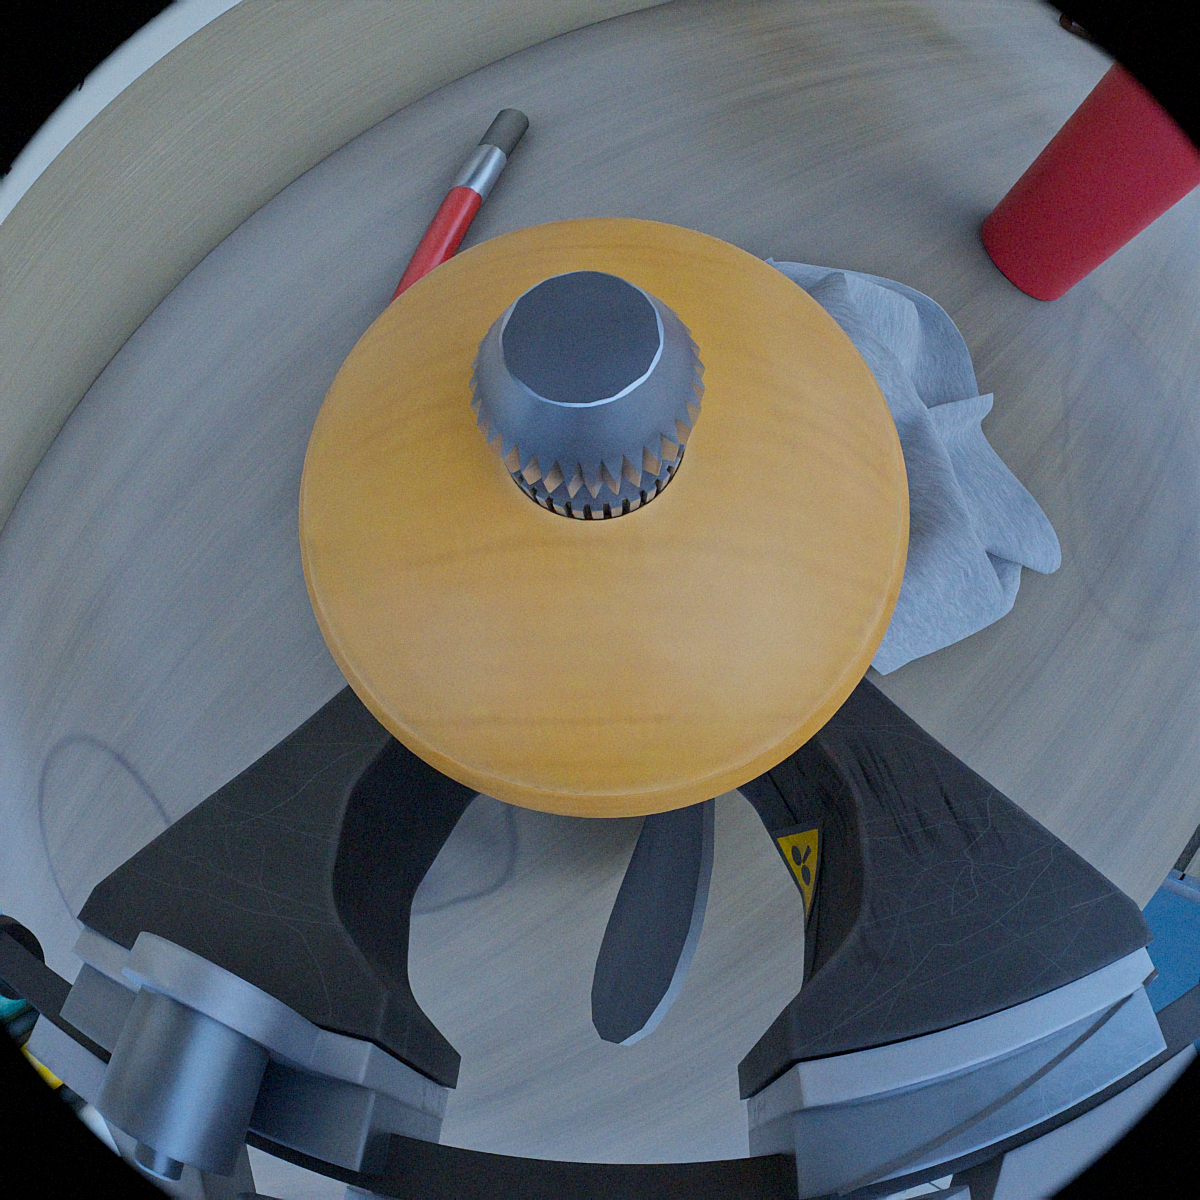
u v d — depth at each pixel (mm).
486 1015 161
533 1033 161
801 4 191
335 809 53
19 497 179
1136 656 165
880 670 158
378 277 178
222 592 172
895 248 177
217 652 171
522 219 179
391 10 127
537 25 177
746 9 190
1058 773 163
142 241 147
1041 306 175
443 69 177
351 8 115
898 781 54
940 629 149
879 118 182
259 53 109
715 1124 156
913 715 166
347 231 180
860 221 177
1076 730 164
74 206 103
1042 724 165
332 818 52
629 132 182
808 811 64
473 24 158
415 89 180
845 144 181
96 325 159
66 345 151
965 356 163
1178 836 158
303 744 61
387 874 61
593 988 119
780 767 72
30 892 164
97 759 169
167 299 181
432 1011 162
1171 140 60
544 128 182
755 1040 159
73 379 168
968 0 197
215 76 105
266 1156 154
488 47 177
